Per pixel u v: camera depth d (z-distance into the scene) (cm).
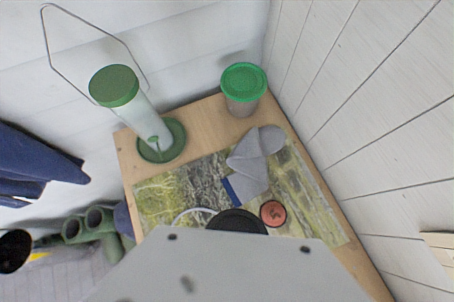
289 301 7.7
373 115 29.9
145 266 9.2
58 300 119.9
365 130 32.4
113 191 106.1
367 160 34.5
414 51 21.9
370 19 25.0
